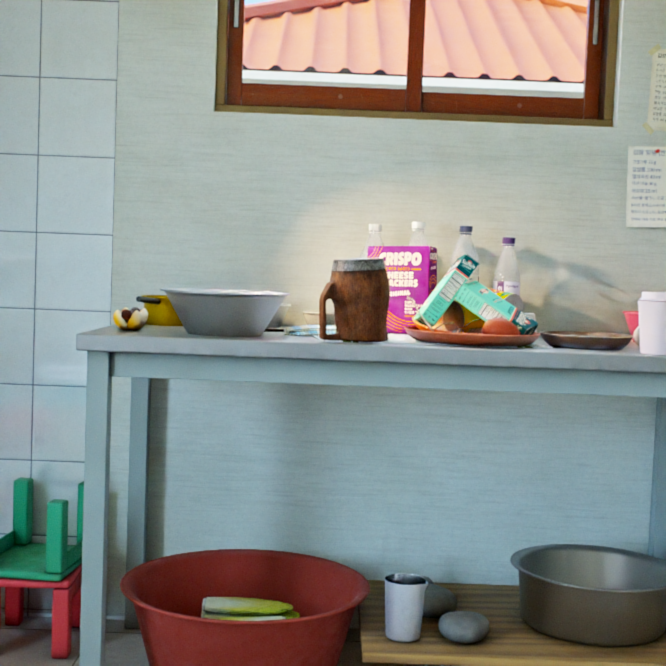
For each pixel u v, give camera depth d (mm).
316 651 2353
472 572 2847
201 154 2779
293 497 2833
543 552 2671
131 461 2755
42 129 2773
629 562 2650
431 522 2839
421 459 2829
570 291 2804
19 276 2795
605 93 2814
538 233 2795
